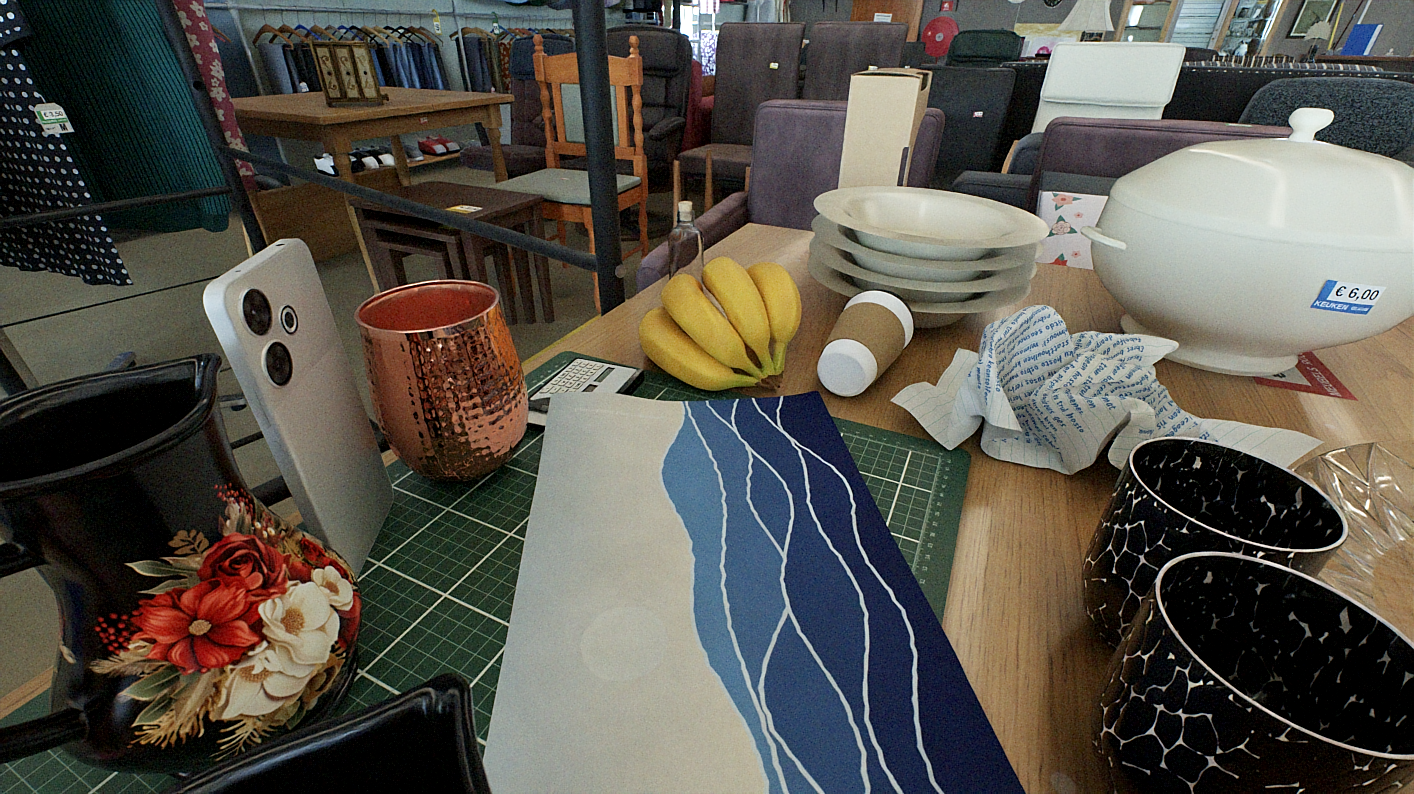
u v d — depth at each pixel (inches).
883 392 19.90
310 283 11.61
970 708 10.49
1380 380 20.93
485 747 9.74
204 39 60.64
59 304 100.26
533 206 85.76
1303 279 17.47
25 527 6.76
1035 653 11.55
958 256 22.13
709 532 14.01
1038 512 14.97
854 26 115.15
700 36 347.80
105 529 7.11
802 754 9.72
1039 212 43.24
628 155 101.77
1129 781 8.20
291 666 8.82
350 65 87.34
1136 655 8.00
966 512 14.94
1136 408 14.43
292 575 9.14
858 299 20.71
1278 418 18.78
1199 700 7.03
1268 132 42.36
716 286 19.69
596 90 22.24
